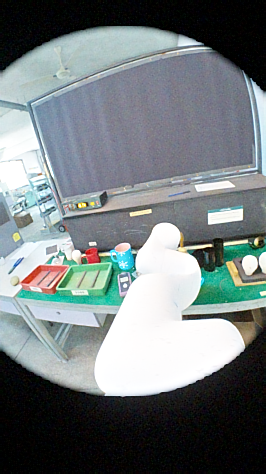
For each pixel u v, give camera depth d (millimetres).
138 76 943
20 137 6169
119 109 1045
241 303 570
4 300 947
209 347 105
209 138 993
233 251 848
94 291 783
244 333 822
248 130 913
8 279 1087
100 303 743
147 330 138
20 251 1508
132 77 952
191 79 890
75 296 818
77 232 1113
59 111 1120
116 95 1016
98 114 1082
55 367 1078
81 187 1308
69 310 816
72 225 1100
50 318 896
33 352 1221
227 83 842
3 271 1210
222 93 875
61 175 1313
